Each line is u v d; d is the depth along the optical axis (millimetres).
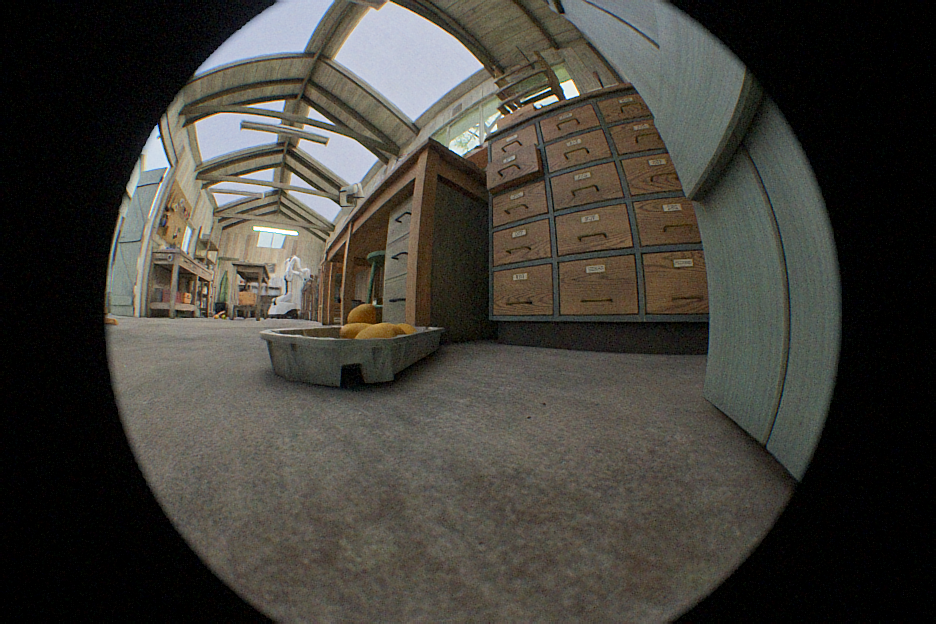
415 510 72
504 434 151
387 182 897
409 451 124
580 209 549
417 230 674
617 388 234
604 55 581
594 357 458
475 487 92
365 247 1849
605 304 509
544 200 626
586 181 528
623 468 89
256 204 3401
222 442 64
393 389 250
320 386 226
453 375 332
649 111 339
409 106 1824
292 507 50
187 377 111
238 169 1902
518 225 697
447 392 251
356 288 3051
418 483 93
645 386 224
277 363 231
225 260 3298
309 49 680
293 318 3939
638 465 88
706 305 325
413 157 735
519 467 109
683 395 168
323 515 54
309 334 377
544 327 659
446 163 776
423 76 1422
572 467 102
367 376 246
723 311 104
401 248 901
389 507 71
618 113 414
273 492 53
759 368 53
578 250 559
